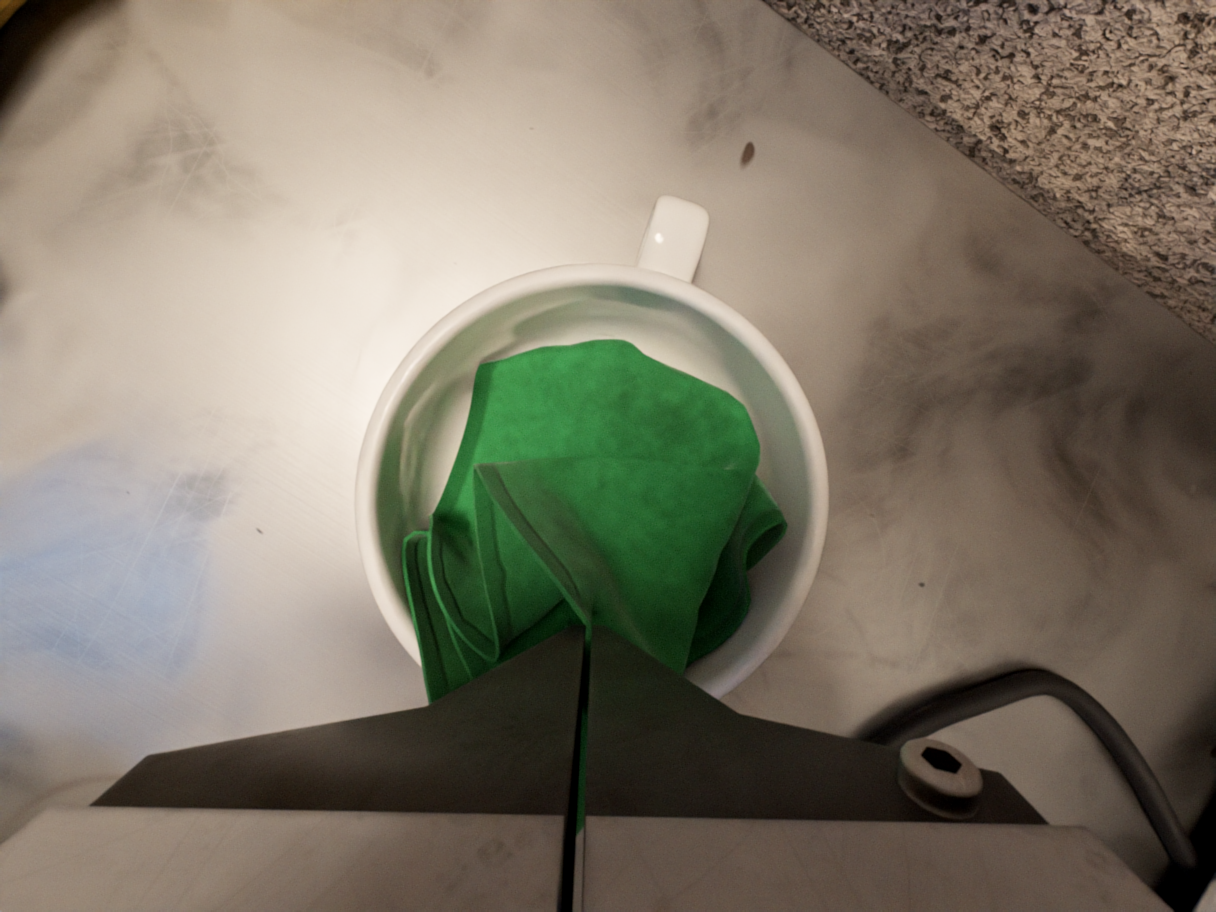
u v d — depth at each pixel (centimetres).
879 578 17.2
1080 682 17.9
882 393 17.1
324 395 15.7
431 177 15.8
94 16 15.0
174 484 15.3
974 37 15.5
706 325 13.1
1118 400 17.8
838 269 16.9
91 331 15.1
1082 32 14.0
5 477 15.0
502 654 13.0
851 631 17.2
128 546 15.3
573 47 16.1
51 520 15.1
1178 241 17.4
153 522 15.3
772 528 14.3
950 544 17.4
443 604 12.2
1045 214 19.4
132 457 15.2
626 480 13.8
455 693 6.4
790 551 13.4
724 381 15.3
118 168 15.1
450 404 15.0
